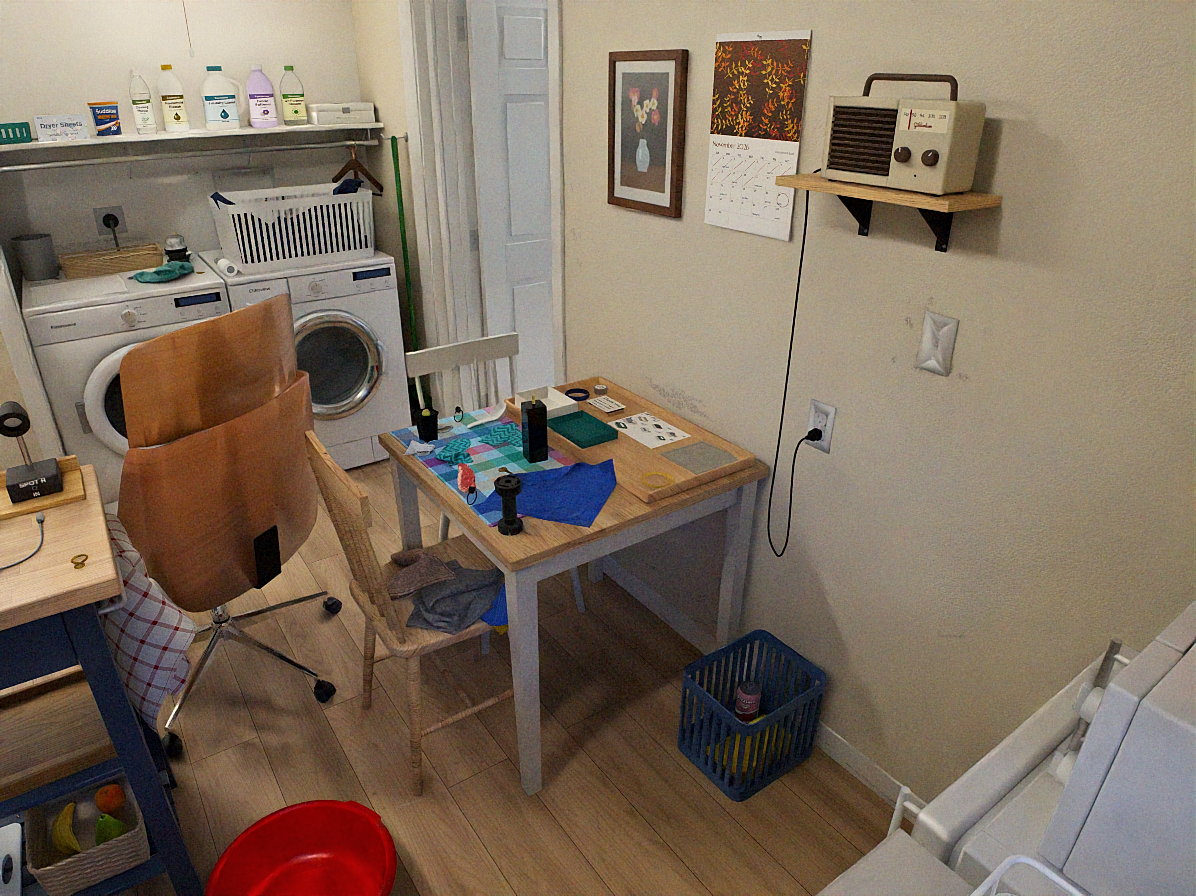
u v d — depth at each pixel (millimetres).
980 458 1471
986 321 1391
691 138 1893
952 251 1411
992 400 1421
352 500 1560
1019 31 1209
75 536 1337
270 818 1691
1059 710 1048
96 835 1568
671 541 2413
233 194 3147
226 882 1586
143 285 2820
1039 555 1418
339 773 1978
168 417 1660
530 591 1651
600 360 2485
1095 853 765
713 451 2006
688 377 2142
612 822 1855
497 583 1962
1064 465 1337
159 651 1497
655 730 2125
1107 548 1308
